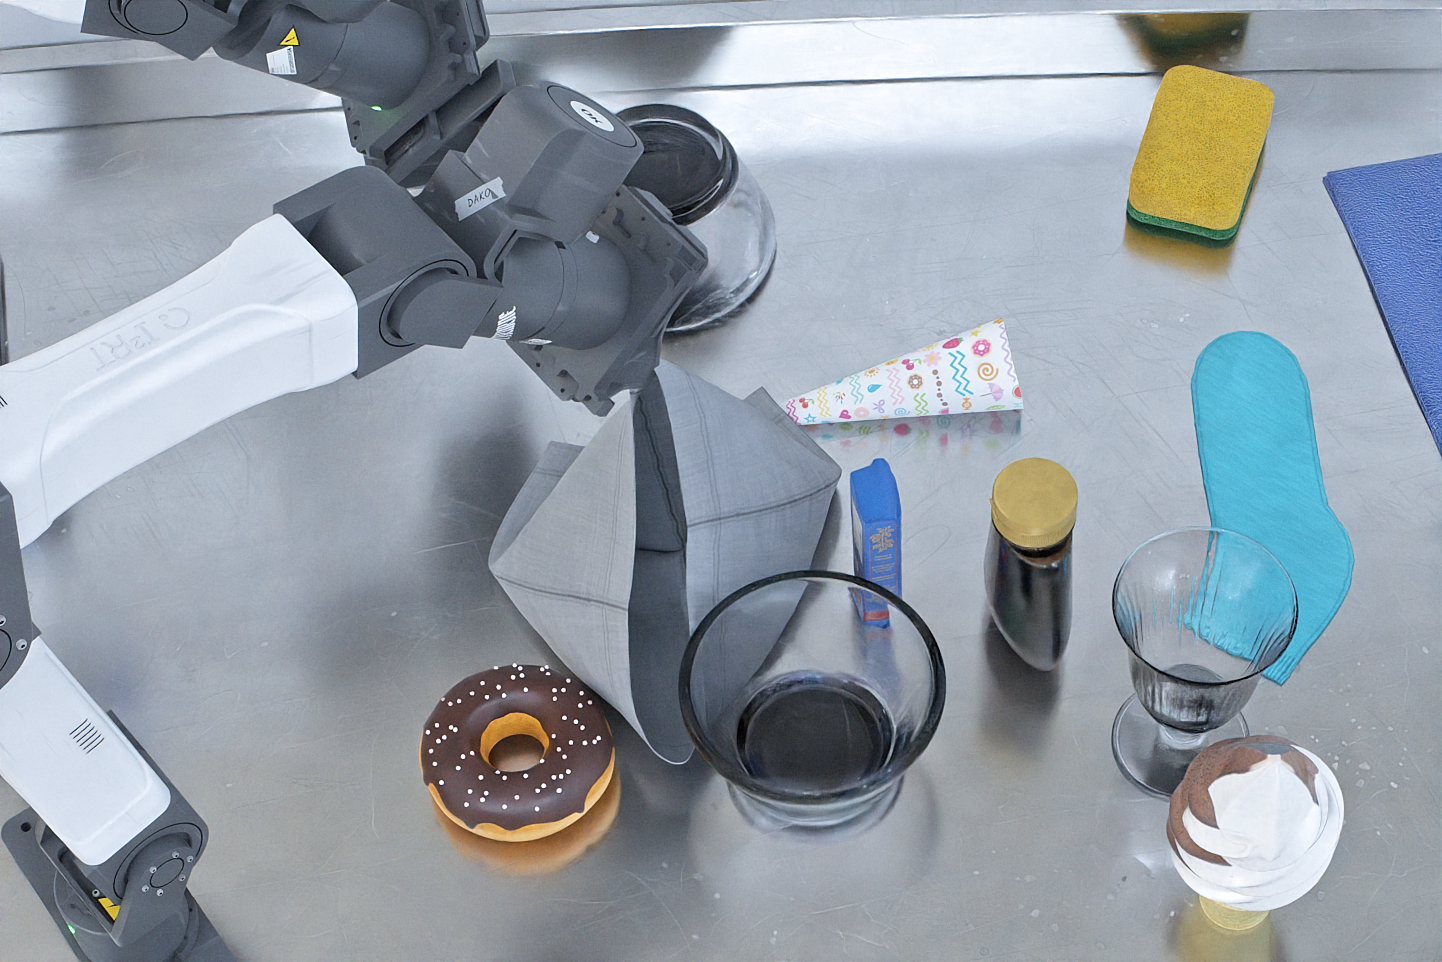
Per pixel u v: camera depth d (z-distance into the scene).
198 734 1.650
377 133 1.560
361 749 1.648
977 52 1.835
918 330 1.773
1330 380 1.765
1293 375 1.763
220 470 1.723
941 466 1.733
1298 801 1.472
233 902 1.607
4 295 1.776
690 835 1.630
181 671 1.666
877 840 1.631
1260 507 1.724
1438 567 1.712
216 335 1.239
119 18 1.435
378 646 1.675
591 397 1.453
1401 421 1.754
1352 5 1.815
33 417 1.200
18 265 1.785
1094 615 1.693
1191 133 1.797
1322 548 1.713
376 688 1.664
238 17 1.446
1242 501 1.725
